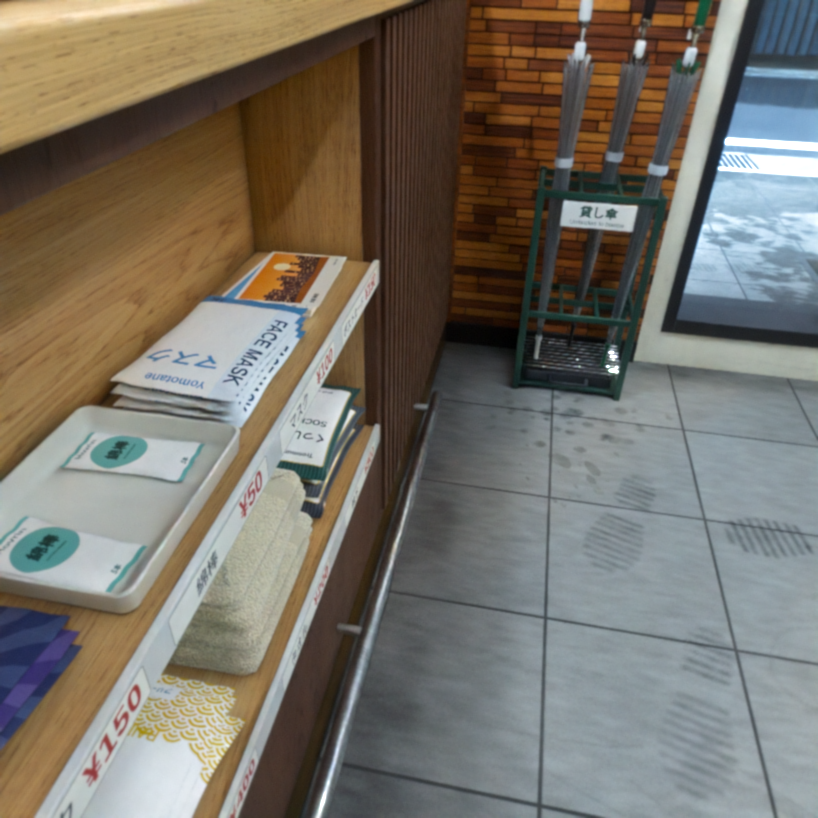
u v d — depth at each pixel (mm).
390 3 668
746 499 1365
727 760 926
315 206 866
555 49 1435
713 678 1029
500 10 1415
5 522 484
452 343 1868
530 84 1482
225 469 530
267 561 687
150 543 470
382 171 850
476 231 1690
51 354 540
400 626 1095
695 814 868
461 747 933
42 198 508
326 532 858
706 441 1523
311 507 873
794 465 1458
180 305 735
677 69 1252
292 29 428
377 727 954
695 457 1474
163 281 694
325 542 844
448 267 1670
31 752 352
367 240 879
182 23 301
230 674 690
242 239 872
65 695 379
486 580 1178
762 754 934
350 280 845
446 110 1296
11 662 358
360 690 859
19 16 223
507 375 1737
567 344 1733
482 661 1045
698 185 1538
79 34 237
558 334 1800
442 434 1523
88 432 571
